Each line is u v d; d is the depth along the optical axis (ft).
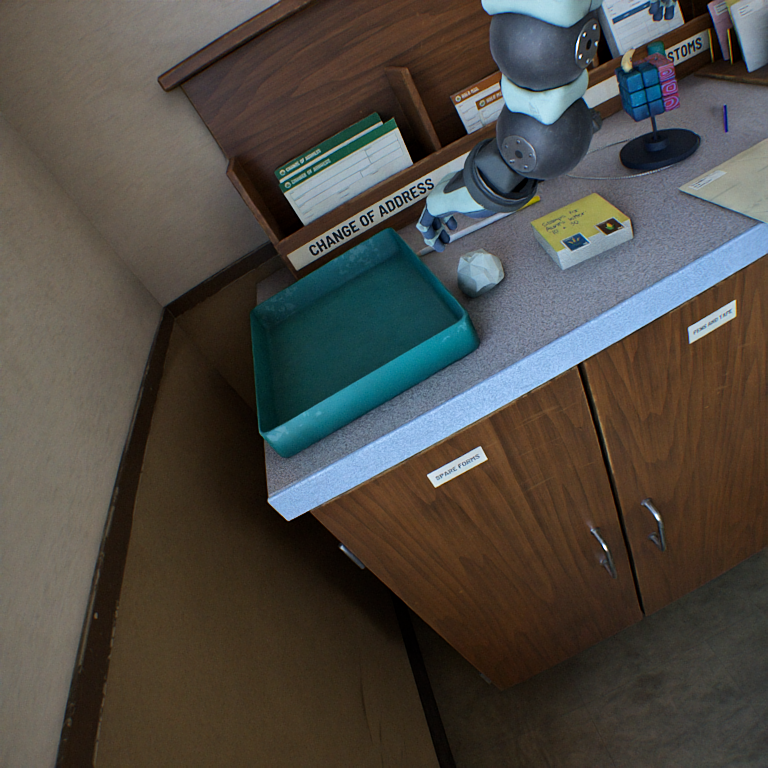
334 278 2.559
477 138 2.578
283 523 3.175
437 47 2.626
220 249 3.022
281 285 2.969
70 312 2.148
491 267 1.913
